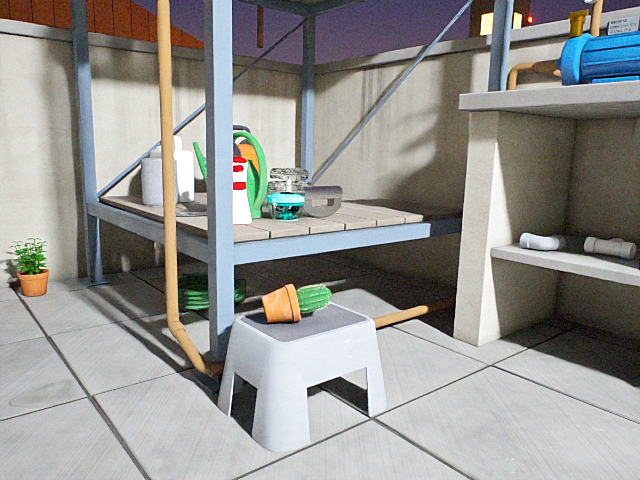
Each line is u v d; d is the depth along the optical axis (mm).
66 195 2247
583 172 1816
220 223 1249
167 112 1312
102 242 2379
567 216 1876
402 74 2424
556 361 1532
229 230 1268
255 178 1611
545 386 1373
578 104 1277
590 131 1784
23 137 2107
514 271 1697
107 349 1538
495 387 1353
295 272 2546
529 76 1936
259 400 1074
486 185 1546
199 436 1092
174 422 1144
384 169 2577
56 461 995
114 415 1167
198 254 1349
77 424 1128
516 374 1439
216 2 1151
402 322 1845
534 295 1815
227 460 1012
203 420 1156
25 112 2097
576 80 1474
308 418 1176
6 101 2050
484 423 1172
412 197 2450
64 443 1055
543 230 1780
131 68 2335
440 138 2288
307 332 1113
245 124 2759
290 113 2933
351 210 1925
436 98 2283
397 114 2473
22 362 1435
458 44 2138
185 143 2559
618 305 1768
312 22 2756
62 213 2249
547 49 1873
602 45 1404
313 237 1455
